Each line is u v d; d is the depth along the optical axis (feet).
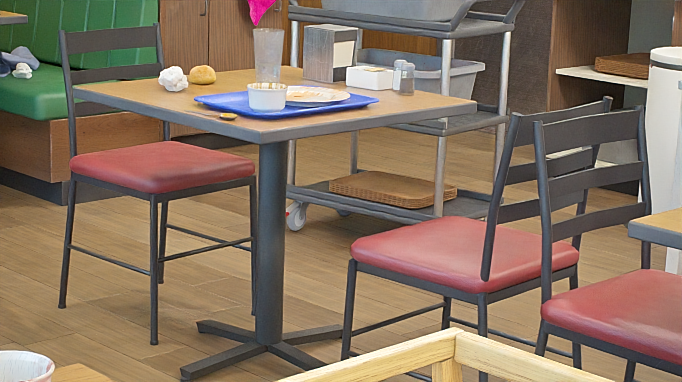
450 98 12.128
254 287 13.715
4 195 18.242
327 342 13.082
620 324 8.942
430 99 12.036
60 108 17.489
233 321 13.582
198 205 18.092
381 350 5.795
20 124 17.933
